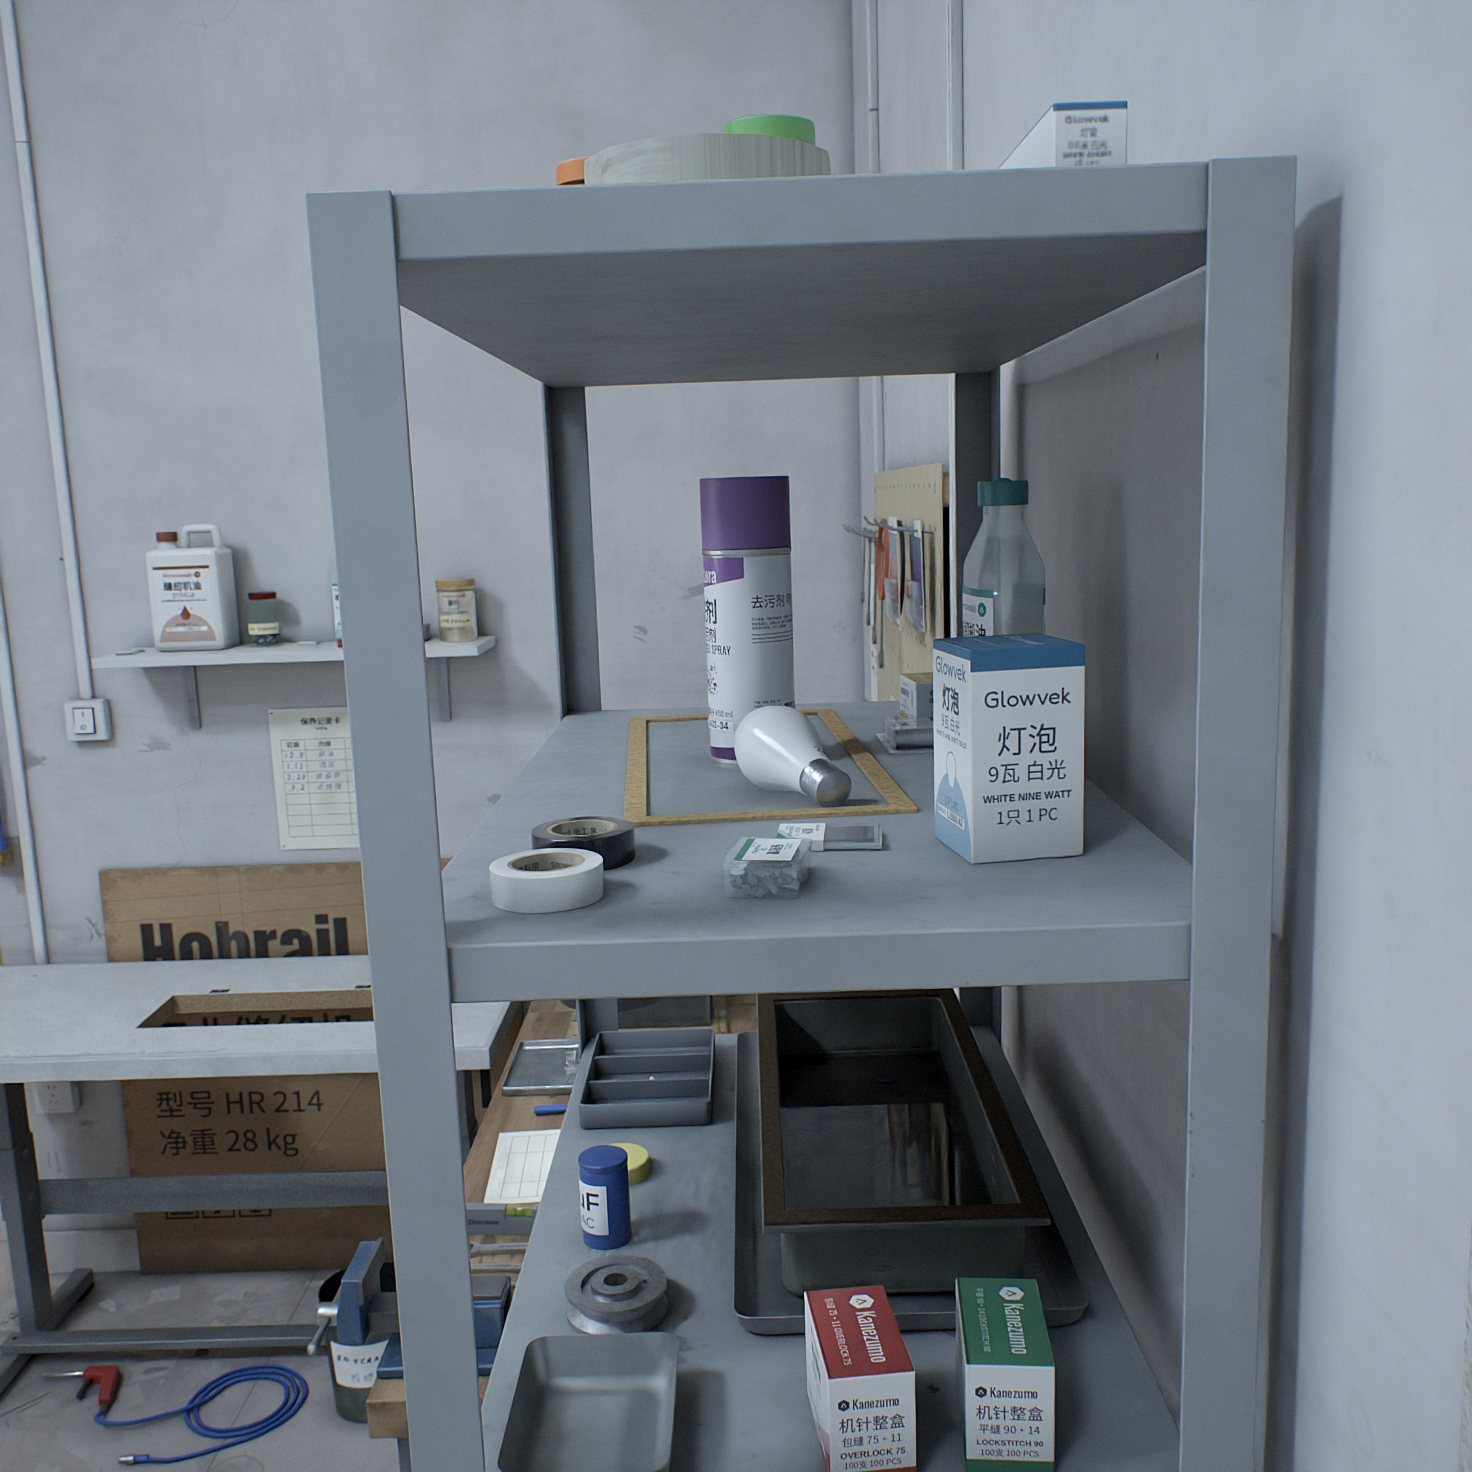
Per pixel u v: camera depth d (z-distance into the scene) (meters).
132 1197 2.957
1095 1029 1.027
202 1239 3.203
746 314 0.776
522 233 0.568
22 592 2.979
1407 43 0.506
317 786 3.045
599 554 2.959
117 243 2.854
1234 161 0.558
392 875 0.611
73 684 3.012
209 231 2.849
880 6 2.240
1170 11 0.775
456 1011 2.707
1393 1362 0.553
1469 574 0.475
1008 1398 0.725
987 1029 1.333
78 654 2.986
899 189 0.564
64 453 2.920
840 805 0.868
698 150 0.663
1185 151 0.757
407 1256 0.642
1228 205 0.561
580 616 1.278
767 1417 0.785
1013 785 0.718
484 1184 1.893
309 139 2.818
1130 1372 0.813
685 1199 1.031
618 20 2.776
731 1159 1.091
